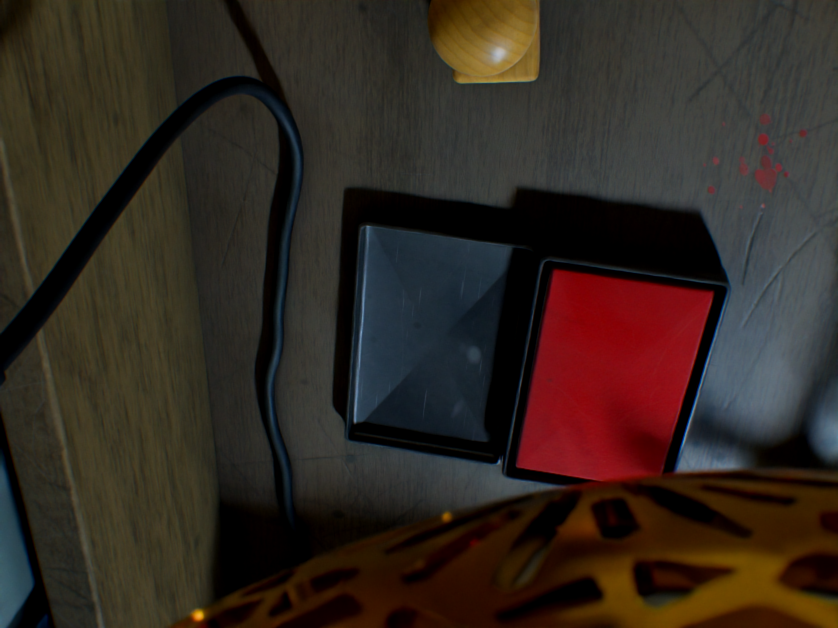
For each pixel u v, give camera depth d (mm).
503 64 257
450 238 360
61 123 266
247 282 387
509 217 355
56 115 263
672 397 368
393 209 361
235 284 389
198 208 373
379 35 328
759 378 374
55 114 263
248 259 382
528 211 353
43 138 257
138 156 248
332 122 347
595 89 326
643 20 313
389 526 443
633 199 344
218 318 398
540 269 346
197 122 355
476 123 339
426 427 407
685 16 310
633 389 369
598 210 348
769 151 328
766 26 308
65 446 287
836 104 317
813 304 354
